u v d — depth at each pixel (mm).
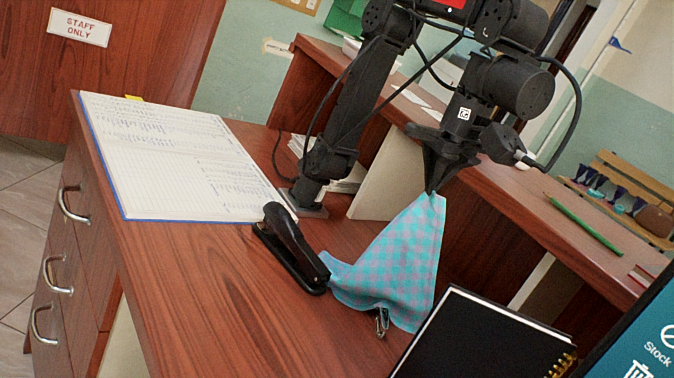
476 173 766
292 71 1203
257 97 2734
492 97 610
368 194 997
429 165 700
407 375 511
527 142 4533
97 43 1819
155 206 739
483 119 636
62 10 1711
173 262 665
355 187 1121
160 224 725
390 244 714
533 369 494
